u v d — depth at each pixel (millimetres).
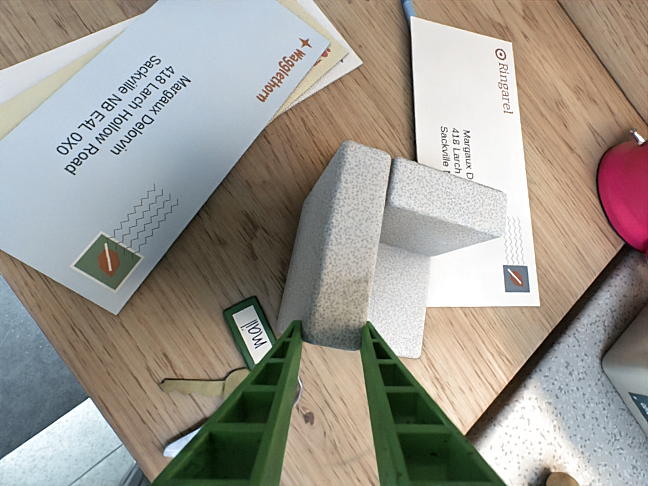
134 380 186
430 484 61
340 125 256
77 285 183
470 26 319
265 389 91
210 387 194
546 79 334
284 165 237
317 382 213
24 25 207
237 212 221
